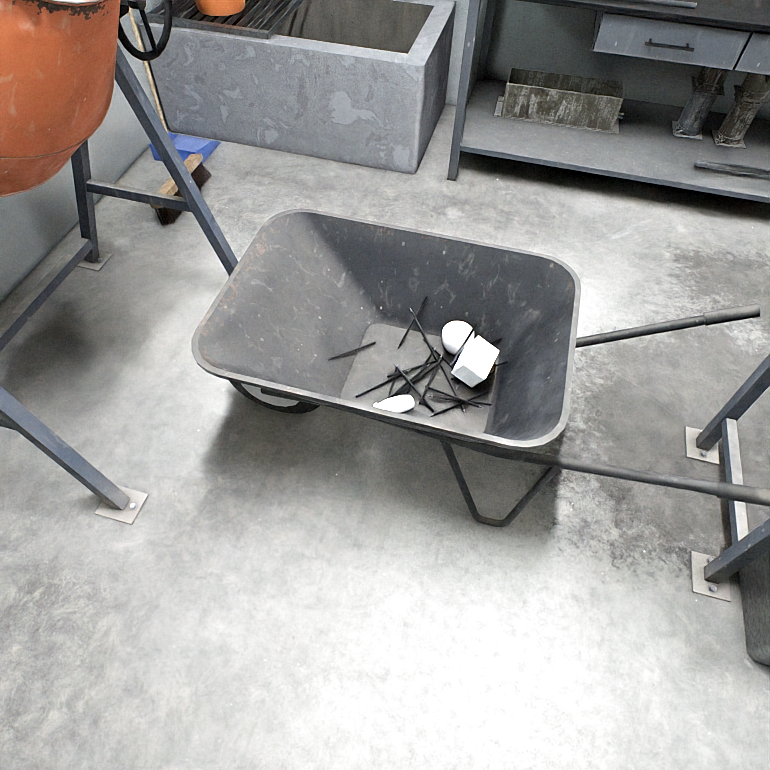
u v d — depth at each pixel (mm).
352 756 1345
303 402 1797
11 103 1024
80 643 1481
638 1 2014
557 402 1271
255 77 2579
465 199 2638
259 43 2455
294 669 1453
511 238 2478
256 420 1898
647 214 2595
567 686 1441
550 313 1517
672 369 2059
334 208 2582
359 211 2572
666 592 1585
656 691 1438
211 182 2683
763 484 1789
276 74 2542
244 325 1436
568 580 1600
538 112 2672
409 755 1348
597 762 1346
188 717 1386
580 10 2647
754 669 1472
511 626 1524
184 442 1843
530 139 2620
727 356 2100
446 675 1451
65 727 1369
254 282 1500
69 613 1524
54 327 2127
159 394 1954
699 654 1491
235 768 1327
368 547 1646
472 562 1626
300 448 1837
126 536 1653
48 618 1516
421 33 2528
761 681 1455
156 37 2560
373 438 1865
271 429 1878
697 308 2244
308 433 1872
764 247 2472
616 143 2612
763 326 2193
